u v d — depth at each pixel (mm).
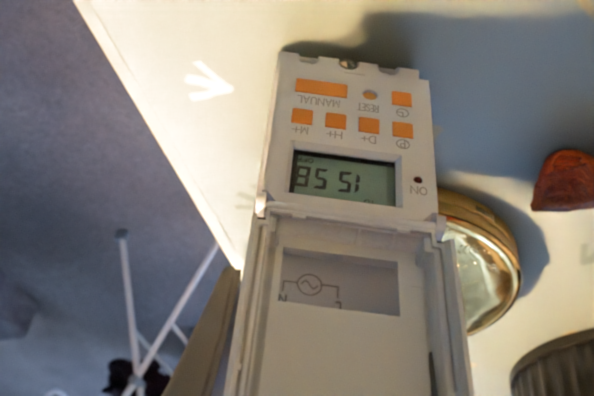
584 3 160
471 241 211
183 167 219
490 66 176
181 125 203
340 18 170
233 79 188
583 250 230
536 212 218
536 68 176
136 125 1447
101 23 178
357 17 169
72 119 1451
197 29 176
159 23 176
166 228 1713
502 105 186
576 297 251
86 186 1616
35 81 1378
